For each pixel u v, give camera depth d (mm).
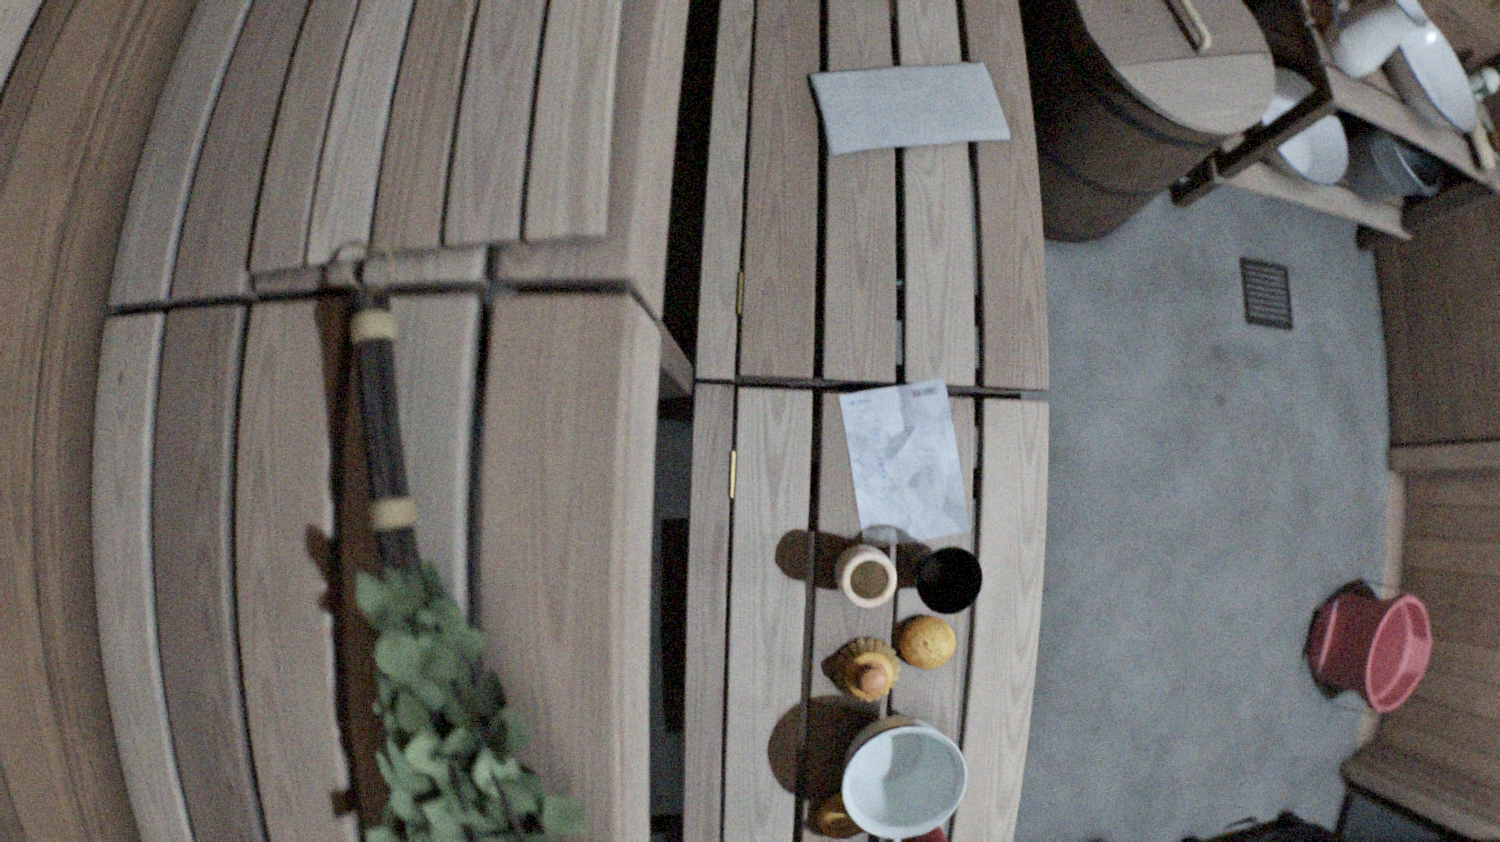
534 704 406
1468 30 705
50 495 367
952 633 841
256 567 410
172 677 404
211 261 423
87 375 414
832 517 871
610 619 409
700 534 871
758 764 852
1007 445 876
